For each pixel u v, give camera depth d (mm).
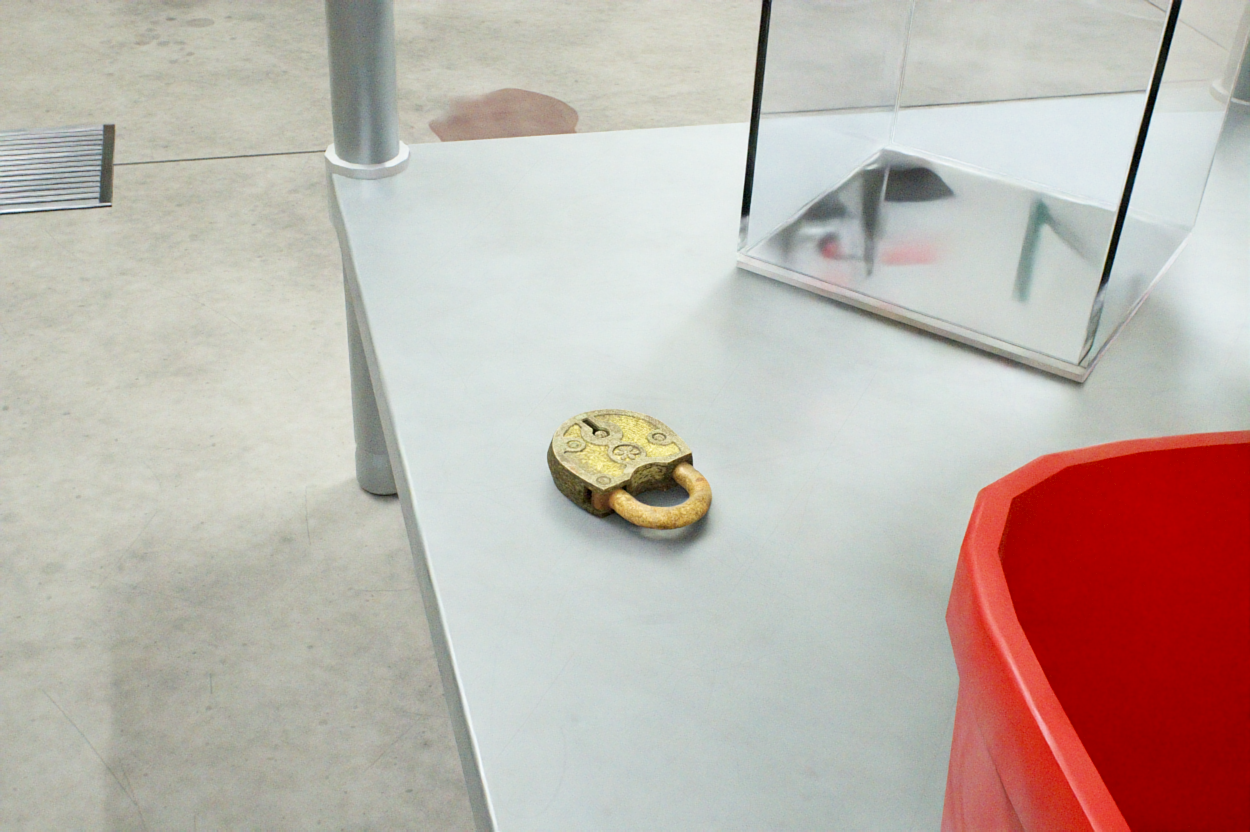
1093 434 702
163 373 1175
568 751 518
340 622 940
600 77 1761
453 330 756
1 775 823
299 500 1044
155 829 796
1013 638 265
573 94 1712
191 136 1563
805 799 504
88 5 1893
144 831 795
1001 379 740
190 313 1255
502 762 512
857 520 637
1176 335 786
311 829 801
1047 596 329
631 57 1823
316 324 1249
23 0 1898
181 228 1386
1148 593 339
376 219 858
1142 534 329
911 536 629
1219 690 360
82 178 1456
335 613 947
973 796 293
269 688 888
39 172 1465
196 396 1149
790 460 673
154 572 972
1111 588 335
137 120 1592
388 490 1044
